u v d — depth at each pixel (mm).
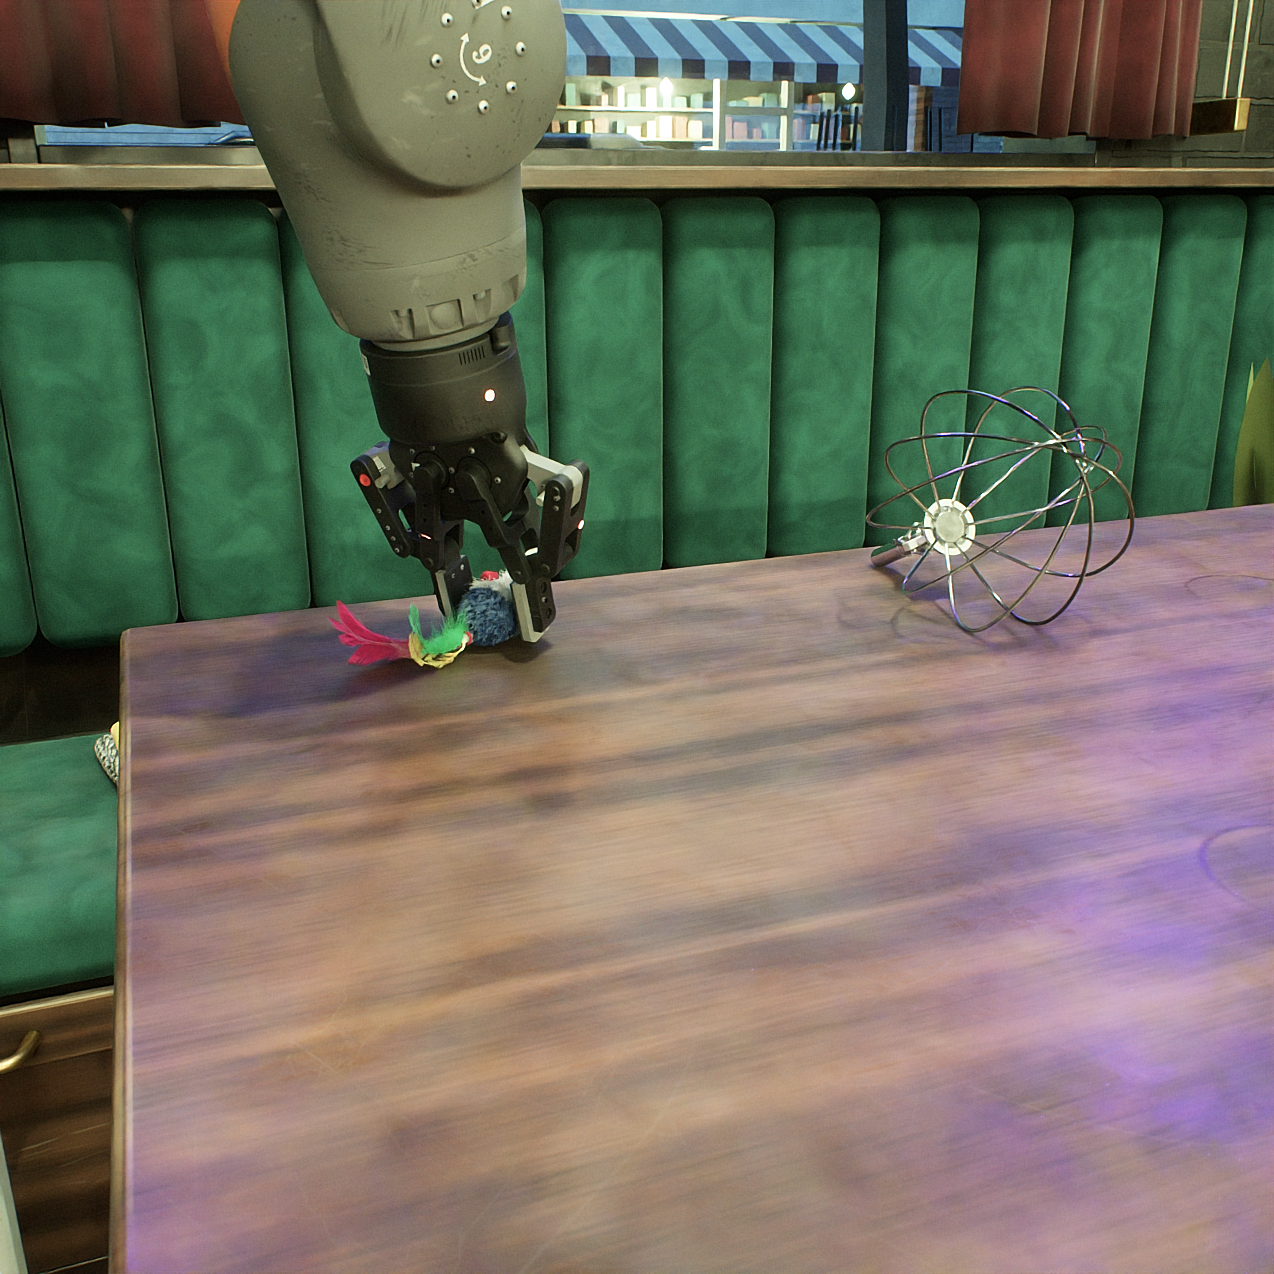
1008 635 705
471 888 446
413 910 432
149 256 1360
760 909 431
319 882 451
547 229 1516
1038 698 614
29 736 1529
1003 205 1706
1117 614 739
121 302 1360
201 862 465
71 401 1368
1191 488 1954
